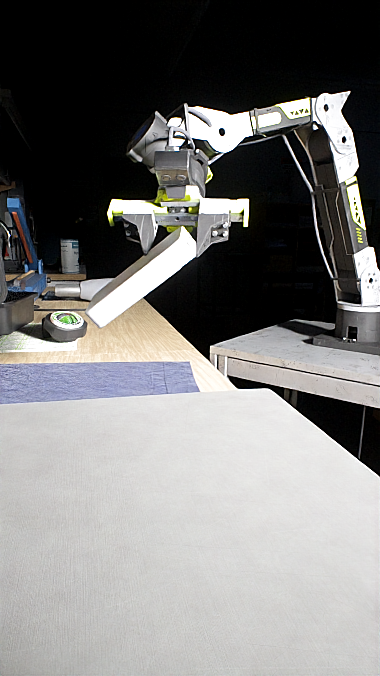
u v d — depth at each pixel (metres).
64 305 1.339
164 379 0.624
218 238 0.571
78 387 0.584
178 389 0.583
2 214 3.468
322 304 6.437
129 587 0.162
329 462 0.258
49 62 5.424
